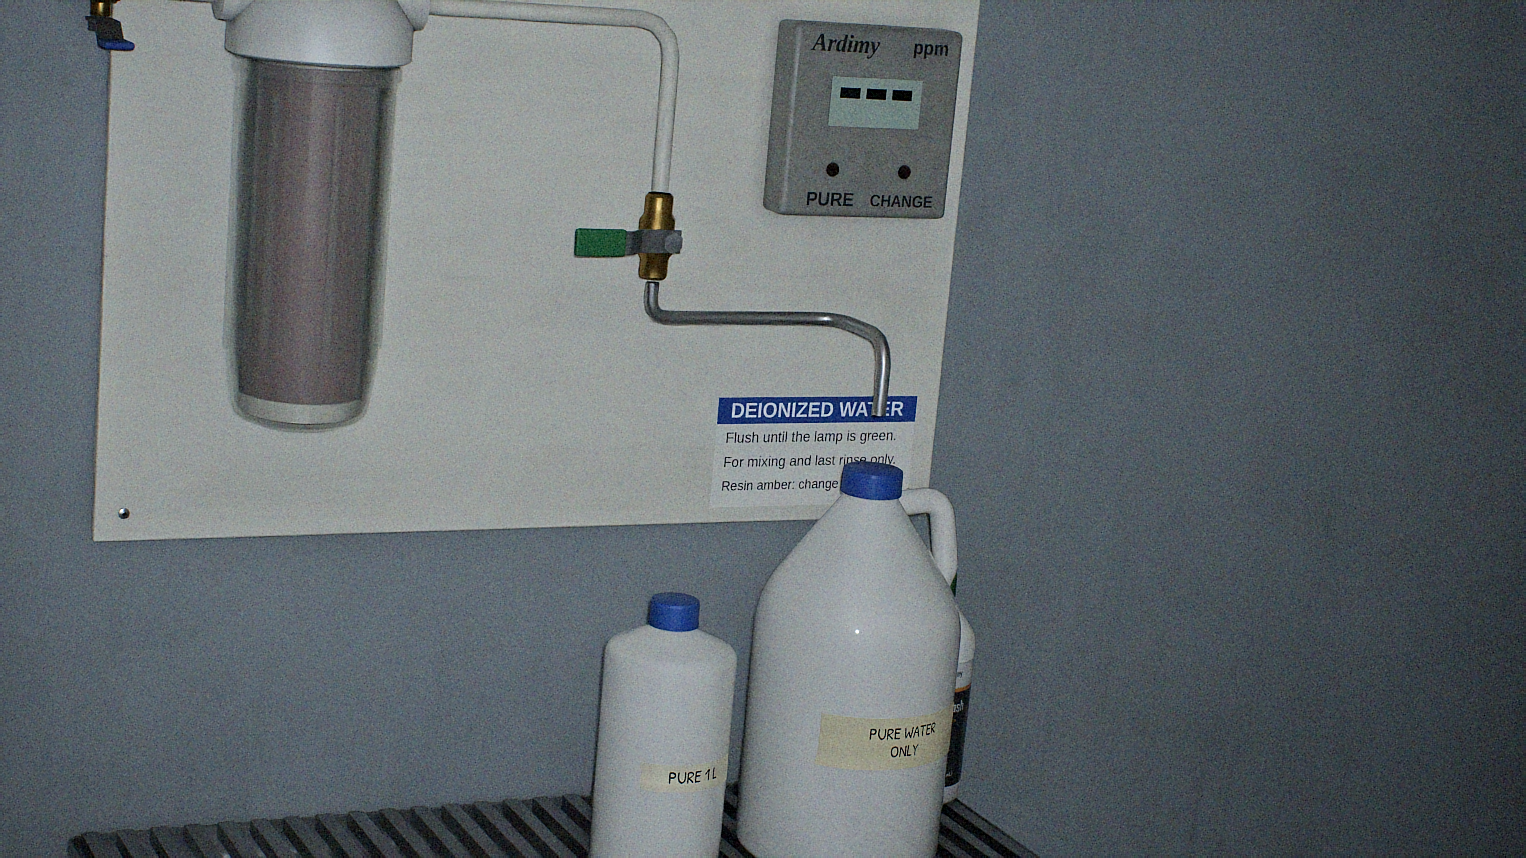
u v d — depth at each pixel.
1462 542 2.335
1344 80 2.164
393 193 1.822
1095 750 2.211
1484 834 2.428
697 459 1.972
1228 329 2.171
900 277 2.012
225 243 1.779
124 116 1.730
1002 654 2.148
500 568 1.936
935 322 2.034
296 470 1.838
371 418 1.853
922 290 2.023
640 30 1.874
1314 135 2.164
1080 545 2.156
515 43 1.835
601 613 1.980
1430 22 2.189
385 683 1.917
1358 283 2.219
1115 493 2.160
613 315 1.915
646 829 1.763
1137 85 2.079
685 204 1.920
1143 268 2.121
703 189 1.923
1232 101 2.121
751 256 1.953
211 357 1.793
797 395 1.996
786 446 2.002
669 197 1.834
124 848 1.821
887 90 1.932
